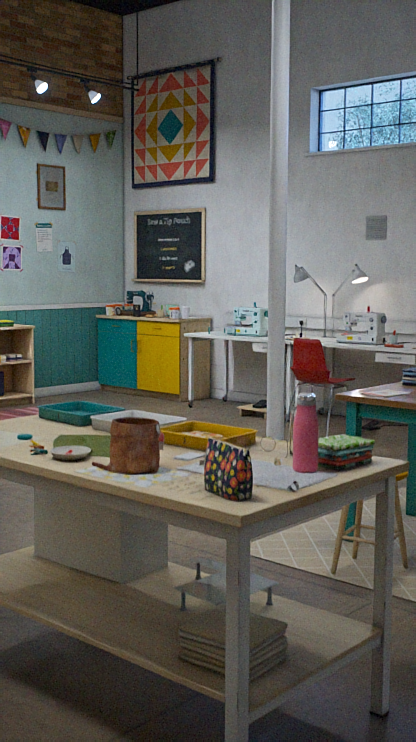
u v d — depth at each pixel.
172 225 9.580
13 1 8.767
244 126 8.829
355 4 7.880
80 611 2.792
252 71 8.707
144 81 9.669
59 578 3.088
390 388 4.576
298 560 4.149
